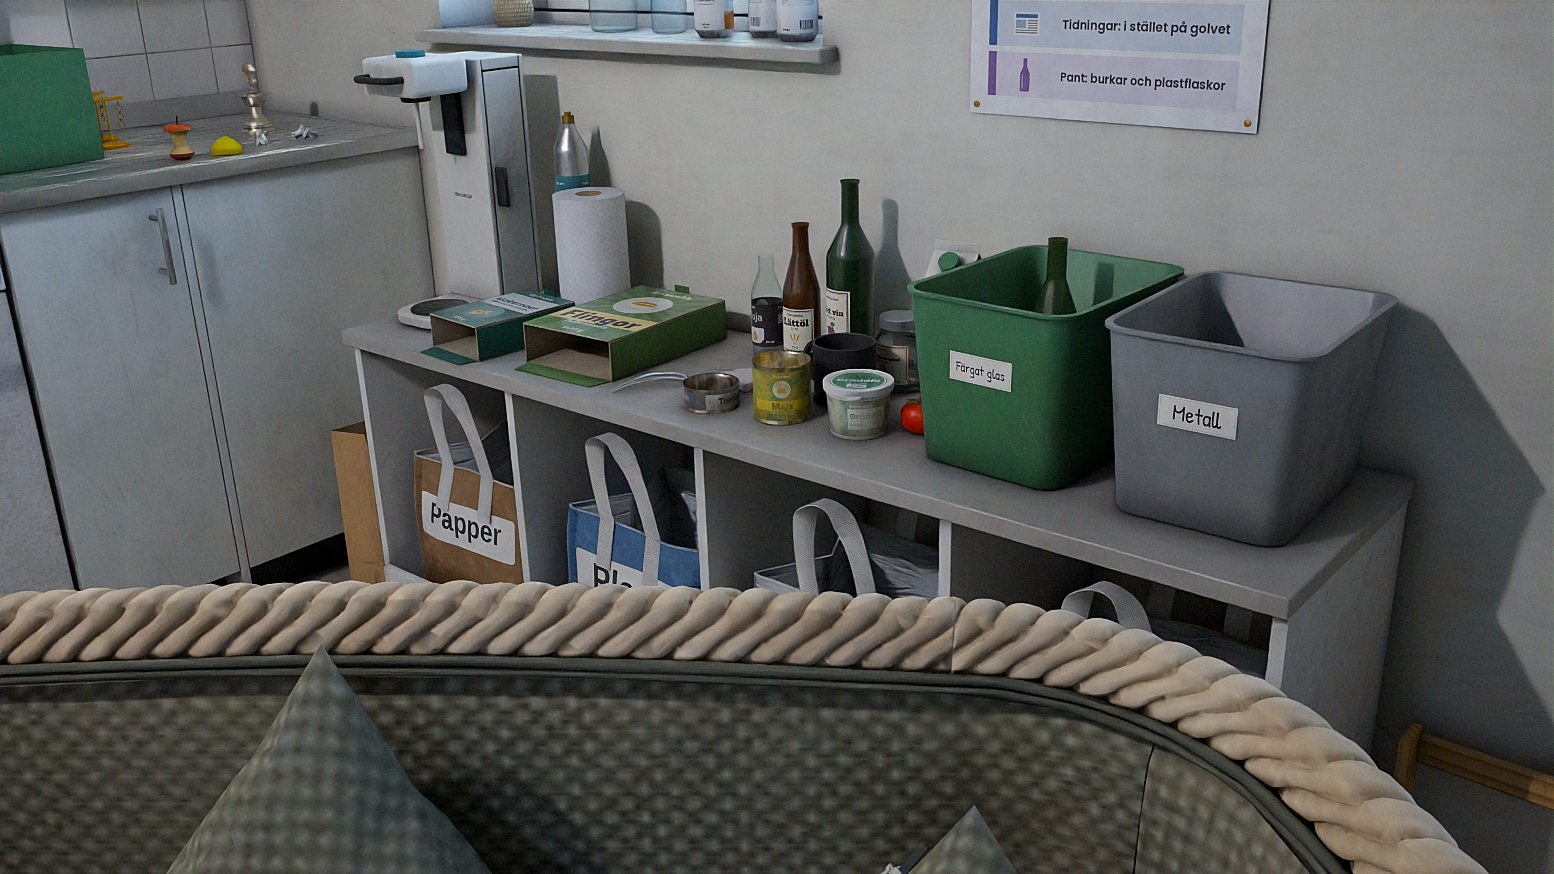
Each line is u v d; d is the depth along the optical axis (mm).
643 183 2455
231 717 892
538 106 2577
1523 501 1642
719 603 871
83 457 2455
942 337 1711
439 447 2484
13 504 2387
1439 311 1641
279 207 2643
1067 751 862
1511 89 1525
